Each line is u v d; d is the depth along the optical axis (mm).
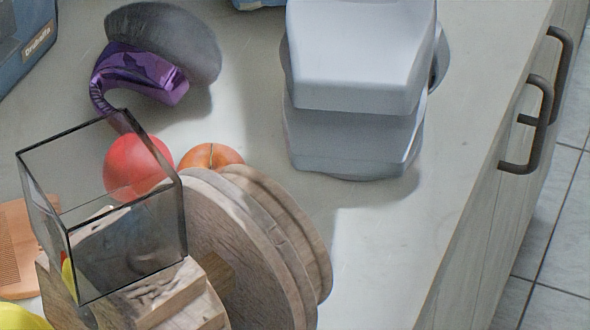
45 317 1018
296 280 868
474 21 1180
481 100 1113
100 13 1254
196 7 1242
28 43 1187
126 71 1139
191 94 1163
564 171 2171
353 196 1060
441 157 1076
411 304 982
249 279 905
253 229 865
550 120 1361
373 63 692
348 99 690
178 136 1131
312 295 877
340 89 688
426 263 1006
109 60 1149
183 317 841
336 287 1002
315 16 723
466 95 1120
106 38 1228
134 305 829
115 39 1157
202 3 1244
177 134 1133
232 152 1038
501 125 1100
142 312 825
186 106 1154
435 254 1011
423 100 751
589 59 2335
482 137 1085
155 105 1160
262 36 1203
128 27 1147
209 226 913
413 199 1050
